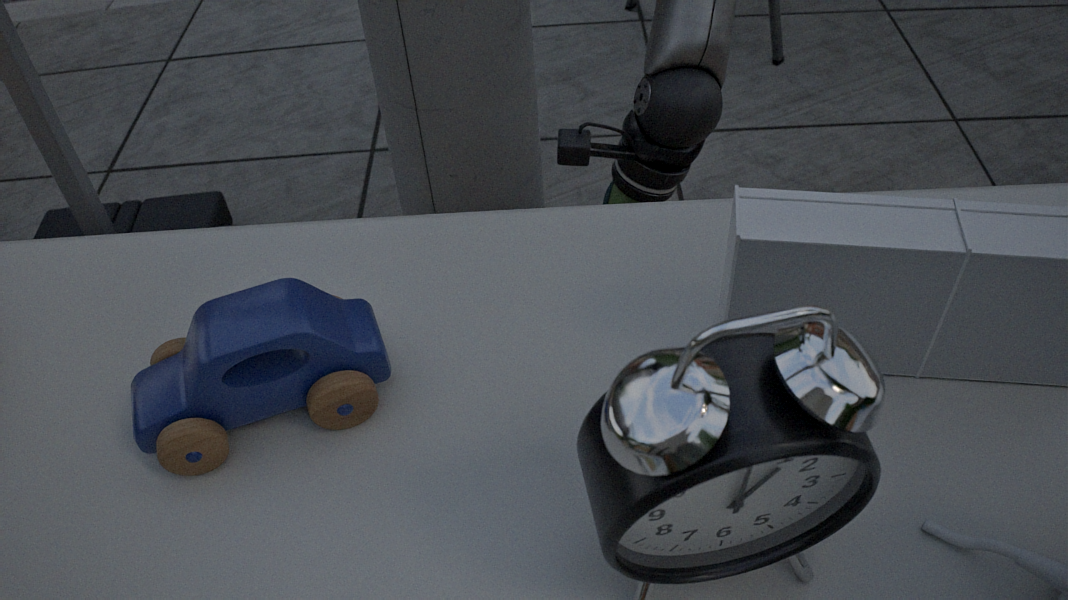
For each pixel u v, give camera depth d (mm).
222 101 1999
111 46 2269
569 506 365
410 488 379
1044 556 322
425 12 676
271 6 2319
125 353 453
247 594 349
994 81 1768
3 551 372
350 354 388
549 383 412
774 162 1644
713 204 489
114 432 416
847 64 1856
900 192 482
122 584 356
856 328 374
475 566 349
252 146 1855
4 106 2116
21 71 1234
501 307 450
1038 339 357
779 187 1592
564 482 373
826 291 362
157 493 388
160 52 2207
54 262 512
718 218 480
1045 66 1791
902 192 482
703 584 333
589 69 1929
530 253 475
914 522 340
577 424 394
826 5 2043
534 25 2094
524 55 750
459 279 467
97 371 445
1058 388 376
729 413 257
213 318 378
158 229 1555
